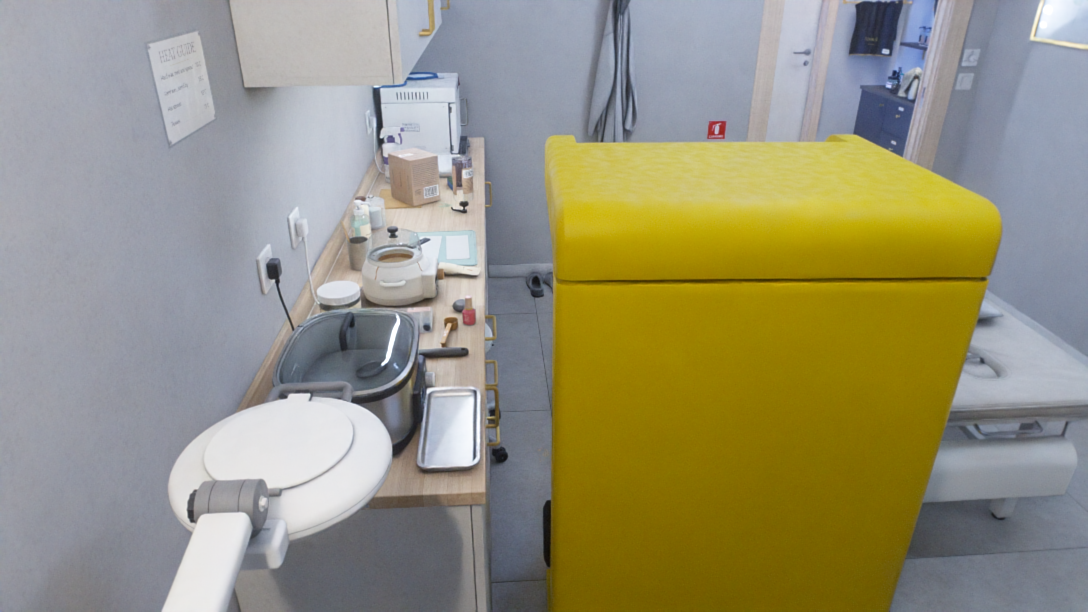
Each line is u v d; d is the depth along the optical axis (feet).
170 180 3.579
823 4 18.004
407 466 4.188
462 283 6.527
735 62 12.229
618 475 4.853
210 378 4.007
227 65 4.413
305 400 2.614
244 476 2.227
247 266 4.671
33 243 2.486
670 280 4.299
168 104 3.561
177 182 3.659
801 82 18.949
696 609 5.433
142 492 3.197
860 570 5.294
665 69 12.201
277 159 5.403
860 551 5.210
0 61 2.339
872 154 5.293
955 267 4.230
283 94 5.611
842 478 4.908
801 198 4.254
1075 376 6.628
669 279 4.227
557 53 11.959
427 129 10.089
